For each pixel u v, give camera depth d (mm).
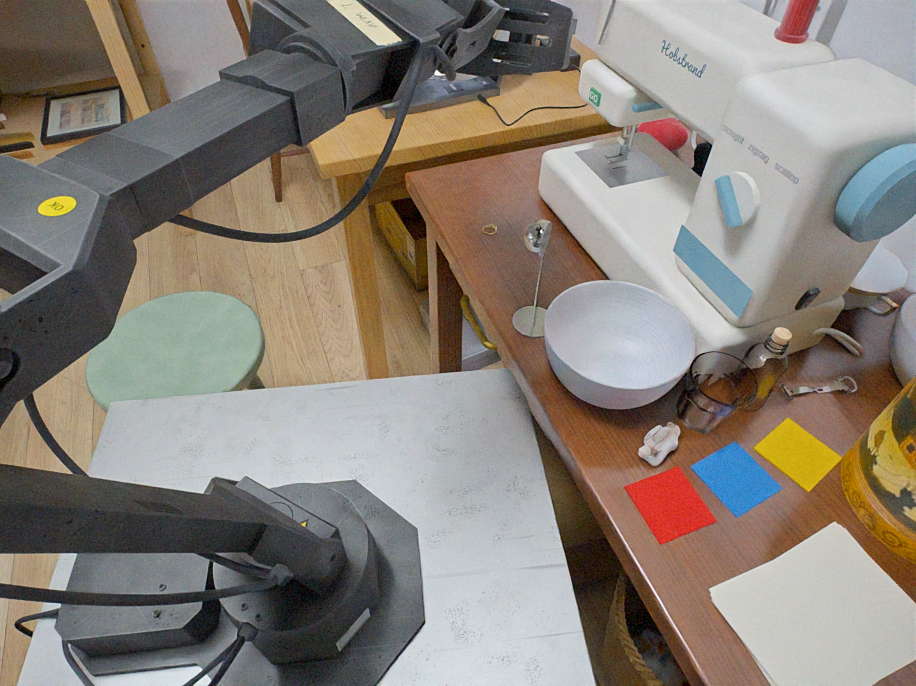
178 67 2251
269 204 2121
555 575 542
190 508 324
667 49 590
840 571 493
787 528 523
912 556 498
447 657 495
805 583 486
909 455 466
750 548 511
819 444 581
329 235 2001
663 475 557
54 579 535
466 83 1088
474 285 737
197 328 1056
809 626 463
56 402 1521
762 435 590
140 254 1928
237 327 1058
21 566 1231
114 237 195
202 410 665
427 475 611
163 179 218
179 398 676
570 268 761
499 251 783
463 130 1002
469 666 490
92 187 204
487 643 503
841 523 526
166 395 954
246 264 1898
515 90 1106
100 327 182
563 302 631
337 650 482
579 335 656
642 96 677
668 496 542
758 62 509
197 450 629
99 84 2107
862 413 609
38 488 237
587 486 555
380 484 604
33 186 193
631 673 906
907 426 469
